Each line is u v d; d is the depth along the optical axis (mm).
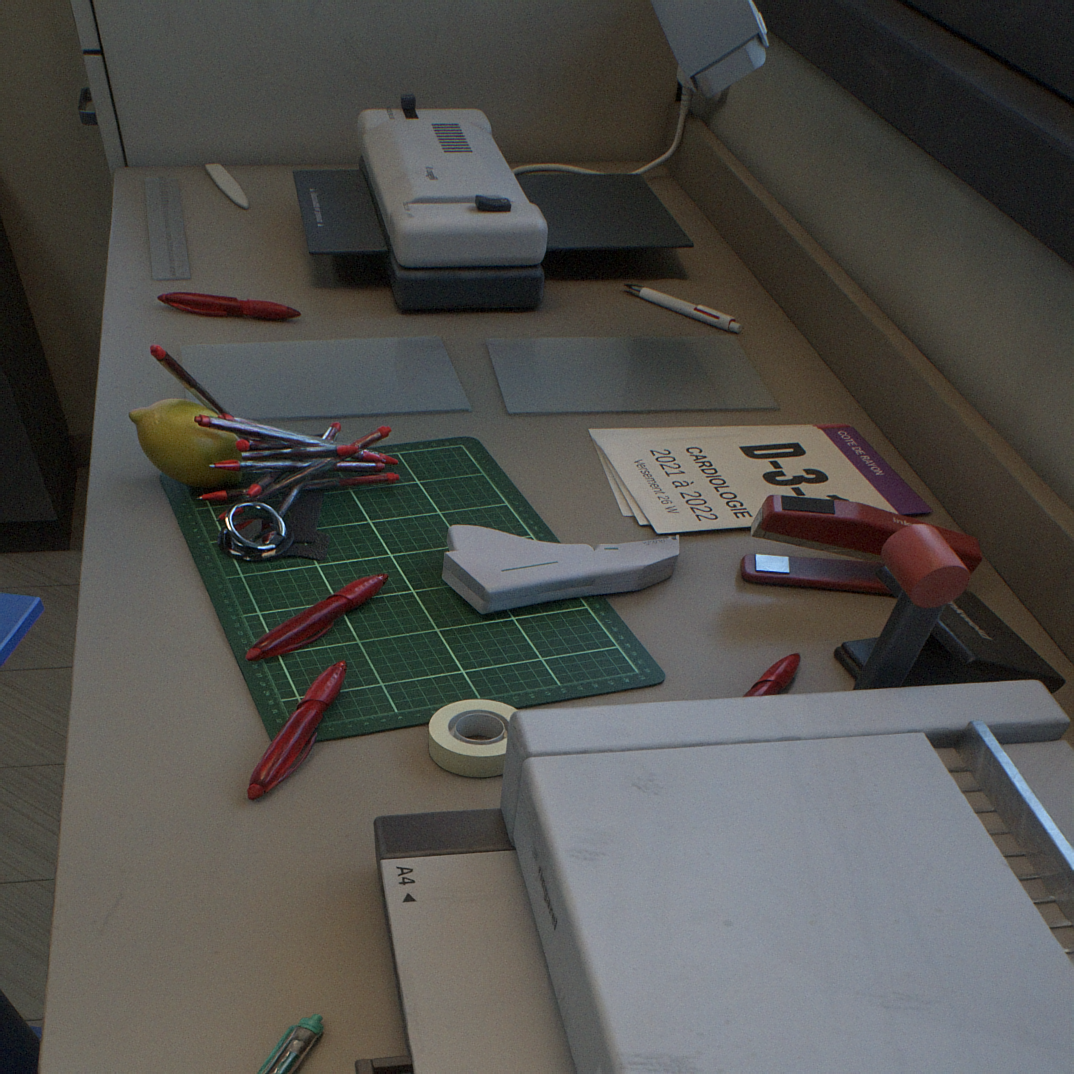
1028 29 715
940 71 744
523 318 966
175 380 875
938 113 752
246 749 605
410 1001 448
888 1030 362
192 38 1091
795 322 968
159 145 1169
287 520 747
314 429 832
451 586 691
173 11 1070
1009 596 718
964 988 374
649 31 1131
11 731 1855
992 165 704
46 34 1728
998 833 436
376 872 551
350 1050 484
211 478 749
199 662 652
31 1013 1497
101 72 1108
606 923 388
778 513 670
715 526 753
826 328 916
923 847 415
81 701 627
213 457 734
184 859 553
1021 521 703
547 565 679
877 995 371
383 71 1134
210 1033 488
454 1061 431
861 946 384
